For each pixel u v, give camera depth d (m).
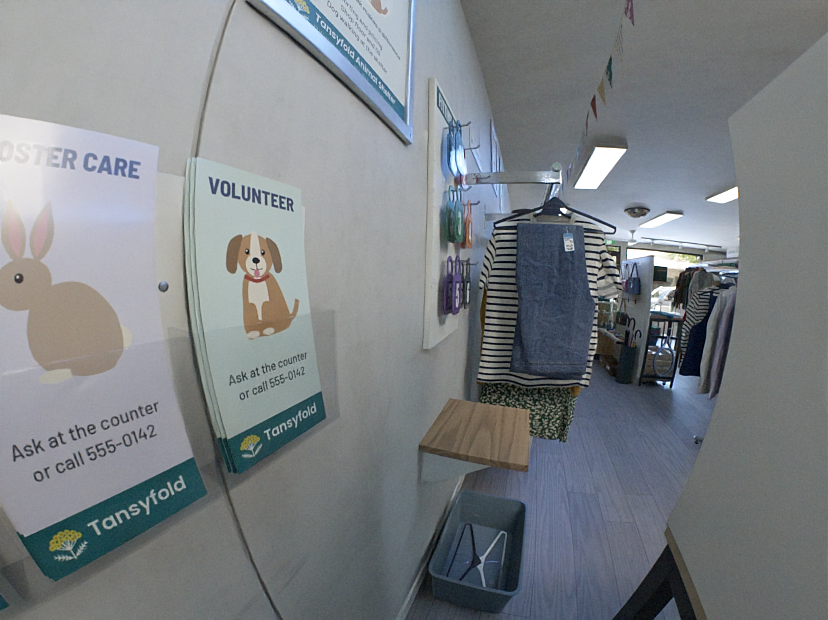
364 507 0.394
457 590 0.689
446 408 0.816
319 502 0.288
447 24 0.618
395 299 0.450
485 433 0.671
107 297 0.092
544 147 2.122
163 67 0.100
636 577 0.664
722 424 0.219
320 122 0.243
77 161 0.070
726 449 0.201
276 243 0.199
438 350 0.715
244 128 0.168
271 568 0.207
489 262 0.977
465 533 1.060
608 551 0.833
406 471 0.566
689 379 2.690
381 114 0.336
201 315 0.142
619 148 1.781
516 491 1.326
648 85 1.014
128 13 0.065
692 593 0.158
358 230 0.334
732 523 0.150
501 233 0.949
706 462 0.231
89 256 0.083
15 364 0.051
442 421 0.737
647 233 4.795
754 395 0.175
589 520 1.037
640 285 2.753
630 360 2.705
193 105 0.127
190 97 0.123
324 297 0.286
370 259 0.367
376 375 0.408
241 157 0.172
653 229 4.361
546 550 0.914
